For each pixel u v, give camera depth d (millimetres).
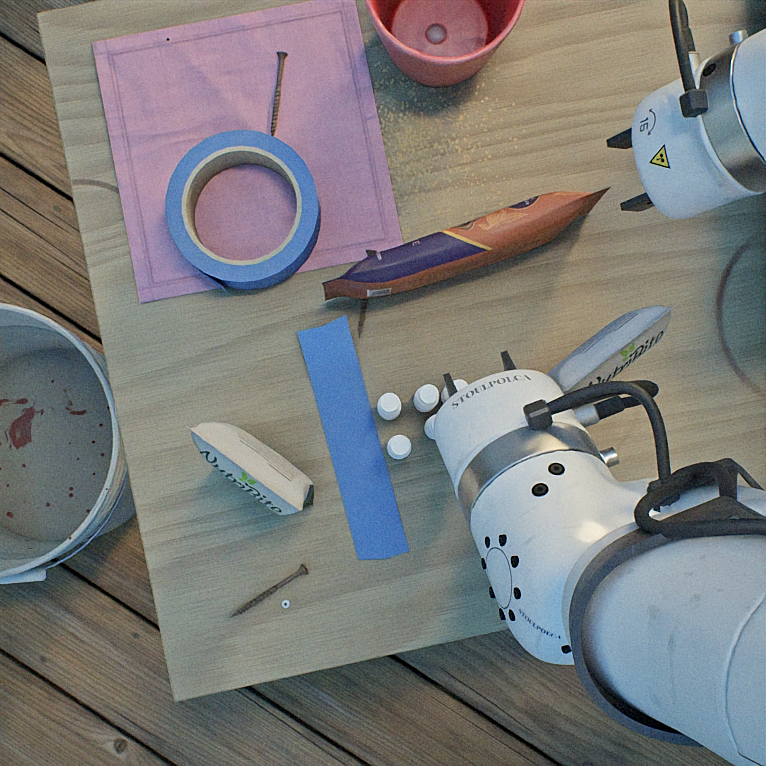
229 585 798
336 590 798
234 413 805
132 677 1584
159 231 810
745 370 808
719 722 367
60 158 1625
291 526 800
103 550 1593
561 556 515
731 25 822
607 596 435
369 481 802
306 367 807
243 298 809
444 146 816
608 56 821
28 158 1625
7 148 1625
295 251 773
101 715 1586
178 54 818
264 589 798
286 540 800
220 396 805
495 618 797
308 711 1582
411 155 815
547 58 820
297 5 820
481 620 797
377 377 807
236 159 797
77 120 816
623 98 819
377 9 755
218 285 798
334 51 818
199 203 812
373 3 734
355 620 797
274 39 819
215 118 815
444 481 803
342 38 819
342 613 797
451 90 819
